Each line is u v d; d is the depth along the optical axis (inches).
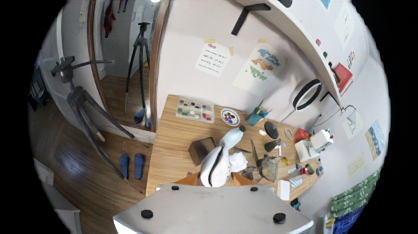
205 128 20.28
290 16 5.70
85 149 24.58
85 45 9.30
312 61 13.93
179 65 18.32
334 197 13.67
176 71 19.23
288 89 22.84
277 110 29.11
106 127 32.31
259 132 25.10
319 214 16.24
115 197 21.63
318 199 22.23
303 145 24.62
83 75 14.44
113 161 29.64
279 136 27.63
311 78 19.38
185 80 20.96
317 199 22.77
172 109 20.22
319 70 14.43
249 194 2.31
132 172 31.09
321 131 19.59
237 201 2.02
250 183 4.30
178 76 20.12
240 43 15.38
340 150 21.43
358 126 13.49
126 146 35.99
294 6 7.85
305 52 12.96
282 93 23.94
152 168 12.57
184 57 17.19
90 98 9.08
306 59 15.74
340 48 9.58
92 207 12.64
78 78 14.31
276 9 5.87
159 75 19.50
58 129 16.71
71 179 12.43
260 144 22.78
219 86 22.49
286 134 29.27
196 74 20.06
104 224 11.03
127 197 24.16
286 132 30.04
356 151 12.22
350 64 10.95
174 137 16.88
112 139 34.44
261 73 19.81
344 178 13.95
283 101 26.18
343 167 16.90
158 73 19.12
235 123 23.28
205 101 23.44
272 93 24.03
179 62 17.85
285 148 25.36
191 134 18.41
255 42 15.00
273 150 23.10
